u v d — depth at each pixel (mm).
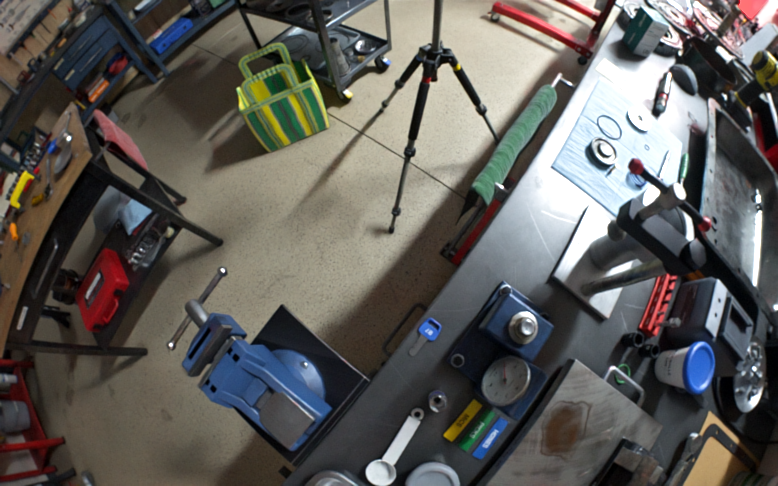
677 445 271
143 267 986
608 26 1816
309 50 1473
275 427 258
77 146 511
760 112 427
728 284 337
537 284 358
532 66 1607
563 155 411
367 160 1419
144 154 1537
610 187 394
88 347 795
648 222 180
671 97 461
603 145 398
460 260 1142
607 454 262
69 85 1079
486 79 1567
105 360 1145
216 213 1372
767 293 291
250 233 1332
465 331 345
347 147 1446
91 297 872
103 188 632
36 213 459
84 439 976
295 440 254
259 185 1405
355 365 1153
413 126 934
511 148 466
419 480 271
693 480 242
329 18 1040
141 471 961
